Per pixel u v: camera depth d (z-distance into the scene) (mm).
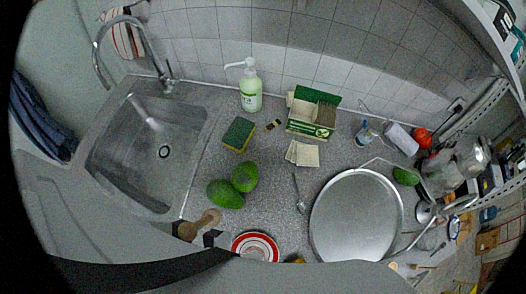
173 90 529
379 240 288
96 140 342
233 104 520
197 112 530
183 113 552
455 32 212
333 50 385
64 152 262
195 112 532
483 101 287
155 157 526
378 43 335
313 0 290
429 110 462
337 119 527
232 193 304
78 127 403
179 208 303
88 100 470
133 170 468
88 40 369
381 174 414
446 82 342
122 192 281
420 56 318
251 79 414
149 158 517
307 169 413
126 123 496
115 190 275
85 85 431
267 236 289
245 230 304
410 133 526
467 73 276
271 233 306
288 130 469
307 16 325
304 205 349
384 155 456
